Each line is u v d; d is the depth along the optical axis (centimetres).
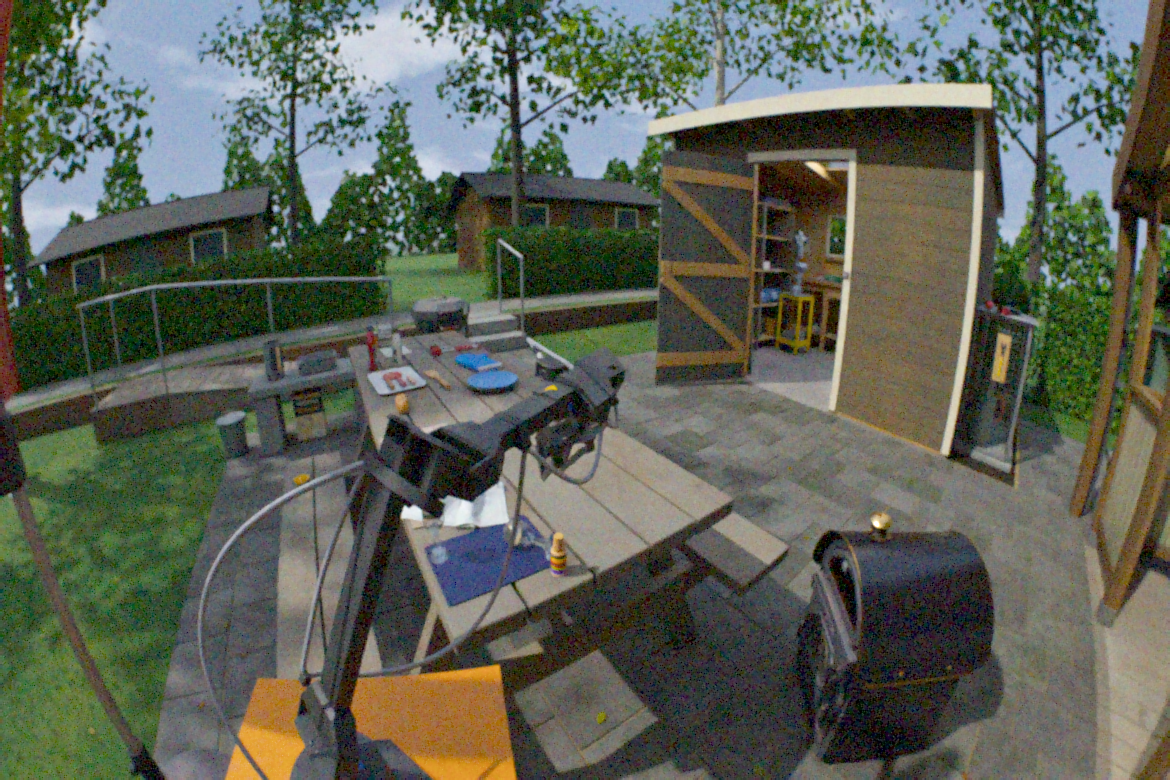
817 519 225.4
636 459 123.2
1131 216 117.8
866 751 97.1
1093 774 50.9
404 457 37.3
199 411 342.5
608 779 109.2
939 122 239.5
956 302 256.7
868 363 334.6
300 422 310.9
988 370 316.6
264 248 544.5
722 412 376.5
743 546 135.8
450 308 341.3
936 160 249.6
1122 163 105.8
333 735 32.3
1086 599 115.4
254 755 41.5
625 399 408.3
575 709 132.4
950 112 229.2
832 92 290.0
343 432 332.6
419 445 38.3
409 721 52.4
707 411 381.0
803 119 347.8
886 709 92.0
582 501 103.7
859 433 330.3
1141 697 56.0
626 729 124.9
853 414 353.4
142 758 56.8
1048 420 330.9
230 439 274.6
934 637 83.9
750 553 132.9
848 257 335.9
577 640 111.5
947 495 230.5
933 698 87.8
